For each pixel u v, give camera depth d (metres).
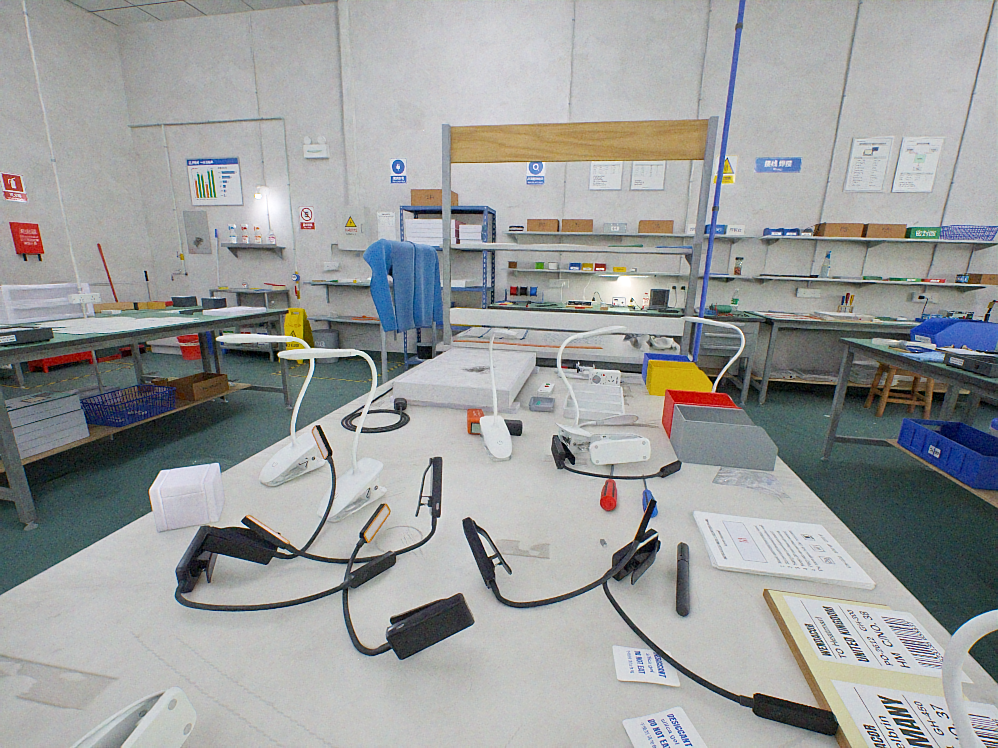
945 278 3.945
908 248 3.945
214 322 2.653
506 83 4.249
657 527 0.737
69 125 4.519
